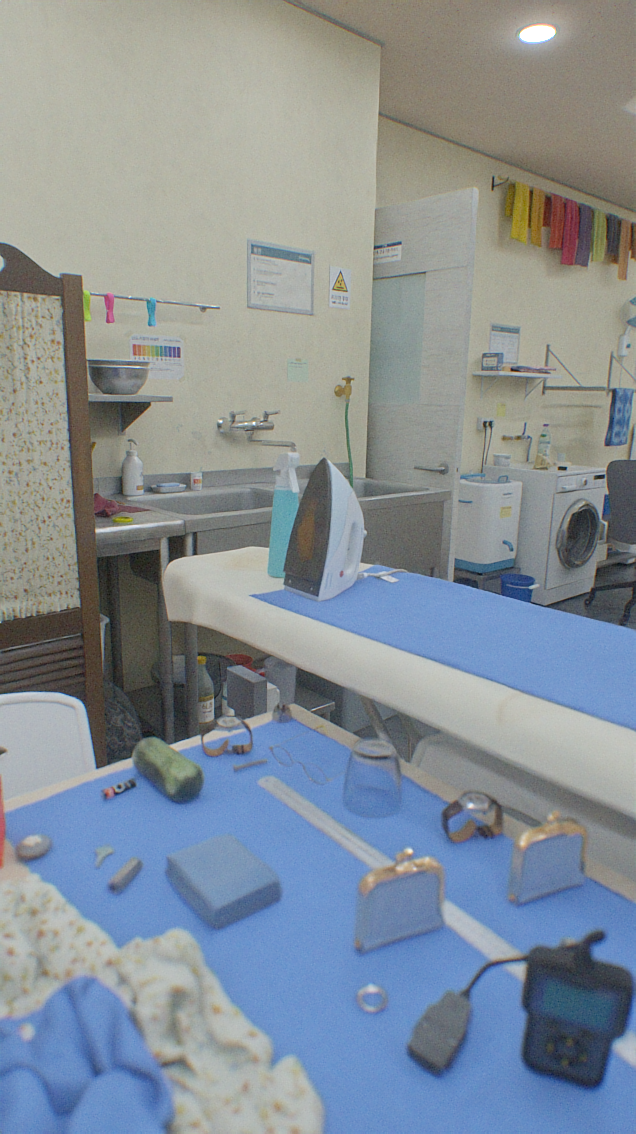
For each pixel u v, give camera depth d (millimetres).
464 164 4112
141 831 918
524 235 4386
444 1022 621
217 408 2727
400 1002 669
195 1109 548
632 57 2975
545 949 563
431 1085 590
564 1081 596
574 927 769
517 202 4300
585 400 5458
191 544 2095
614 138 3904
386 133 3693
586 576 4811
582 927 770
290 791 1016
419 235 3047
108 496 2448
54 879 825
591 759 836
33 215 2174
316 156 2807
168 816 952
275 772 1068
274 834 919
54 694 1246
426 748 1153
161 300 2423
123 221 2357
